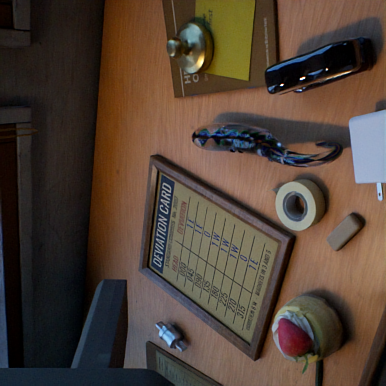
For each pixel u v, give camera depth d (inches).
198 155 25.62
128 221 31.66
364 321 21.93
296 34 19.84
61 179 31.38
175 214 28.08
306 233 22.55
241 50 21.55
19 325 35.47
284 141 21.80
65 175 31.43
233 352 28.67
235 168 24.20
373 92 18.49
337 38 18.77
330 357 23.88
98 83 29.48
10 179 28.53
